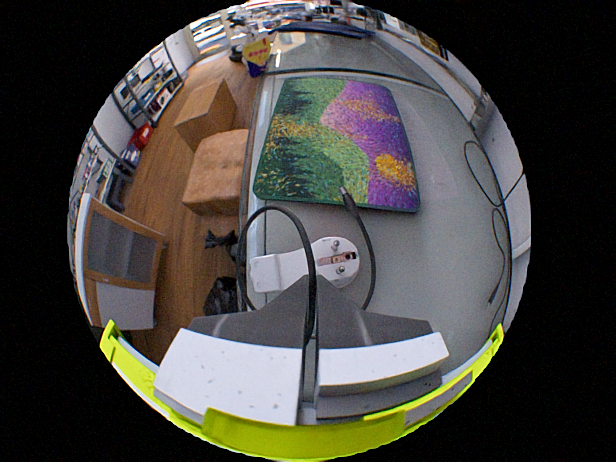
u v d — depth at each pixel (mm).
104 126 813
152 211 1359
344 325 54
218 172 915
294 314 62
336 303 70
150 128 1661
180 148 1533
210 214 1068
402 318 54
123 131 1362
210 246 883
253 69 1654
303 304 70
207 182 912
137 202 1419
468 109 200
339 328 53
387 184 171
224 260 1184
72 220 455
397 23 88
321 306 68
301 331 52
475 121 180
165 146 1587
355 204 157
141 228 922
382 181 172
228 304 820
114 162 1116
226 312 800
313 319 100
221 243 888
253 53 1415
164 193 1395
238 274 157
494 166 184
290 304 70
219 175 908
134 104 1351
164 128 1709
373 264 150
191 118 1059
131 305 791
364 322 55
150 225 1321
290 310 65
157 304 1124
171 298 1133
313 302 98
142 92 1395
